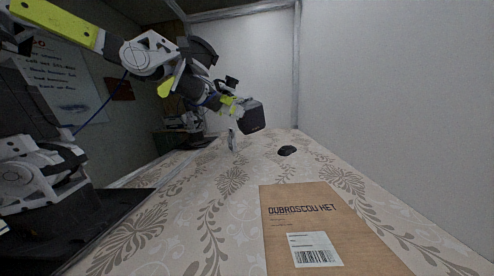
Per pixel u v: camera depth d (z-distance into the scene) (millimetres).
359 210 264
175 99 2459
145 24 2109
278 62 955
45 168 212
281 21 878
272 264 186
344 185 340
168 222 276
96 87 1490
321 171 413
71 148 249
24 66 1040
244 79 1014
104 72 1591
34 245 215
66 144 252
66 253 199
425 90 228
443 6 201
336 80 485
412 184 256
